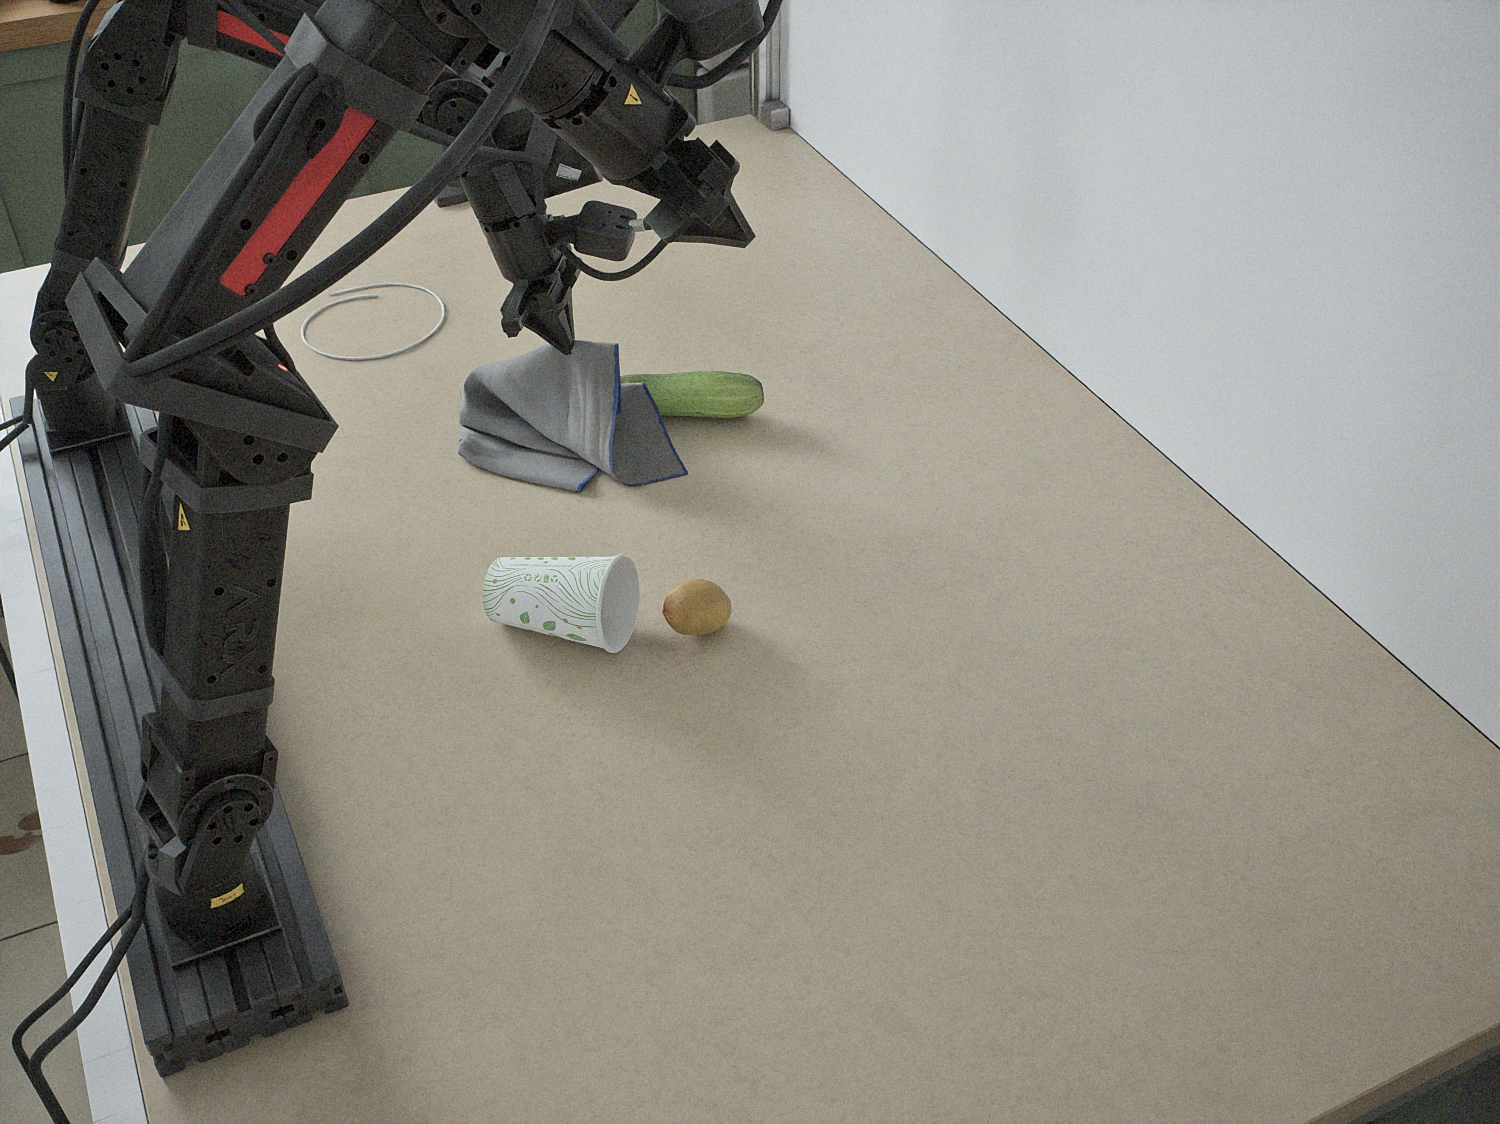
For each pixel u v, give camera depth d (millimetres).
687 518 1394
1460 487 1141
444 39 769
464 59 776
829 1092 966
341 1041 994
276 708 1217
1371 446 1212
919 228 1765
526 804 1143
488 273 1721
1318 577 1314
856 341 1614
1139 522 1388
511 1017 1007
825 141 1917
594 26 795
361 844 1115
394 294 1688
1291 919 1063
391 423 1506
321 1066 981
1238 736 1192
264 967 989
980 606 1304
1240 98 1232
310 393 821
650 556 1355
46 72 2124
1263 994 1018
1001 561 1348
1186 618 1292
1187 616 1294
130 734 1142
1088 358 1532
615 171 877
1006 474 1442
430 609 1304
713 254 1751
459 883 1089
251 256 765
